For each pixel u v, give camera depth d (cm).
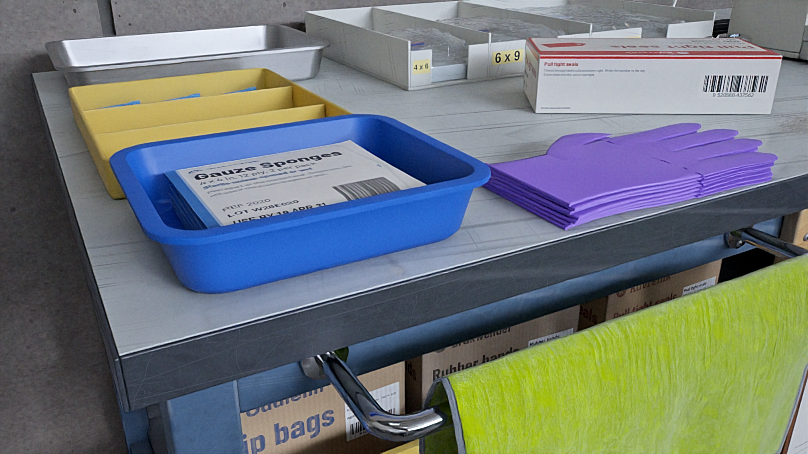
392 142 53.1
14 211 103.0
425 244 43.6
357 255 41.1
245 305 37.3
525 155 60.4
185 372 34.9
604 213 47.5
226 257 36.7
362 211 38.4
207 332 35.1
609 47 74.4
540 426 38.5
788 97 78.9
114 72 76.8
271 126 52.8
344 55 97.2
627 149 55.7
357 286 39.2
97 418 120.9
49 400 115.6
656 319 42.9
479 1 120.7
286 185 44.6
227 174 46.6
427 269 41.0
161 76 79.5
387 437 36.4
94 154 56.1
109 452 124.3
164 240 34.8
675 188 49.5
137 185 41.3
